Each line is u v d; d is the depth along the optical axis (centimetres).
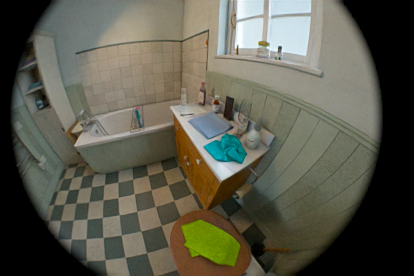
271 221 48.2
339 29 11.1
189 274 18.4
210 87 96.4
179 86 165.8
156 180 106.1
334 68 18.1
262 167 58.0
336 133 20.4
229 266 21.0
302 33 30.9
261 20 45.8
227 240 31.3
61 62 64.5
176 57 141.2
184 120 72.6
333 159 21.0
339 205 13.9
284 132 43.0
